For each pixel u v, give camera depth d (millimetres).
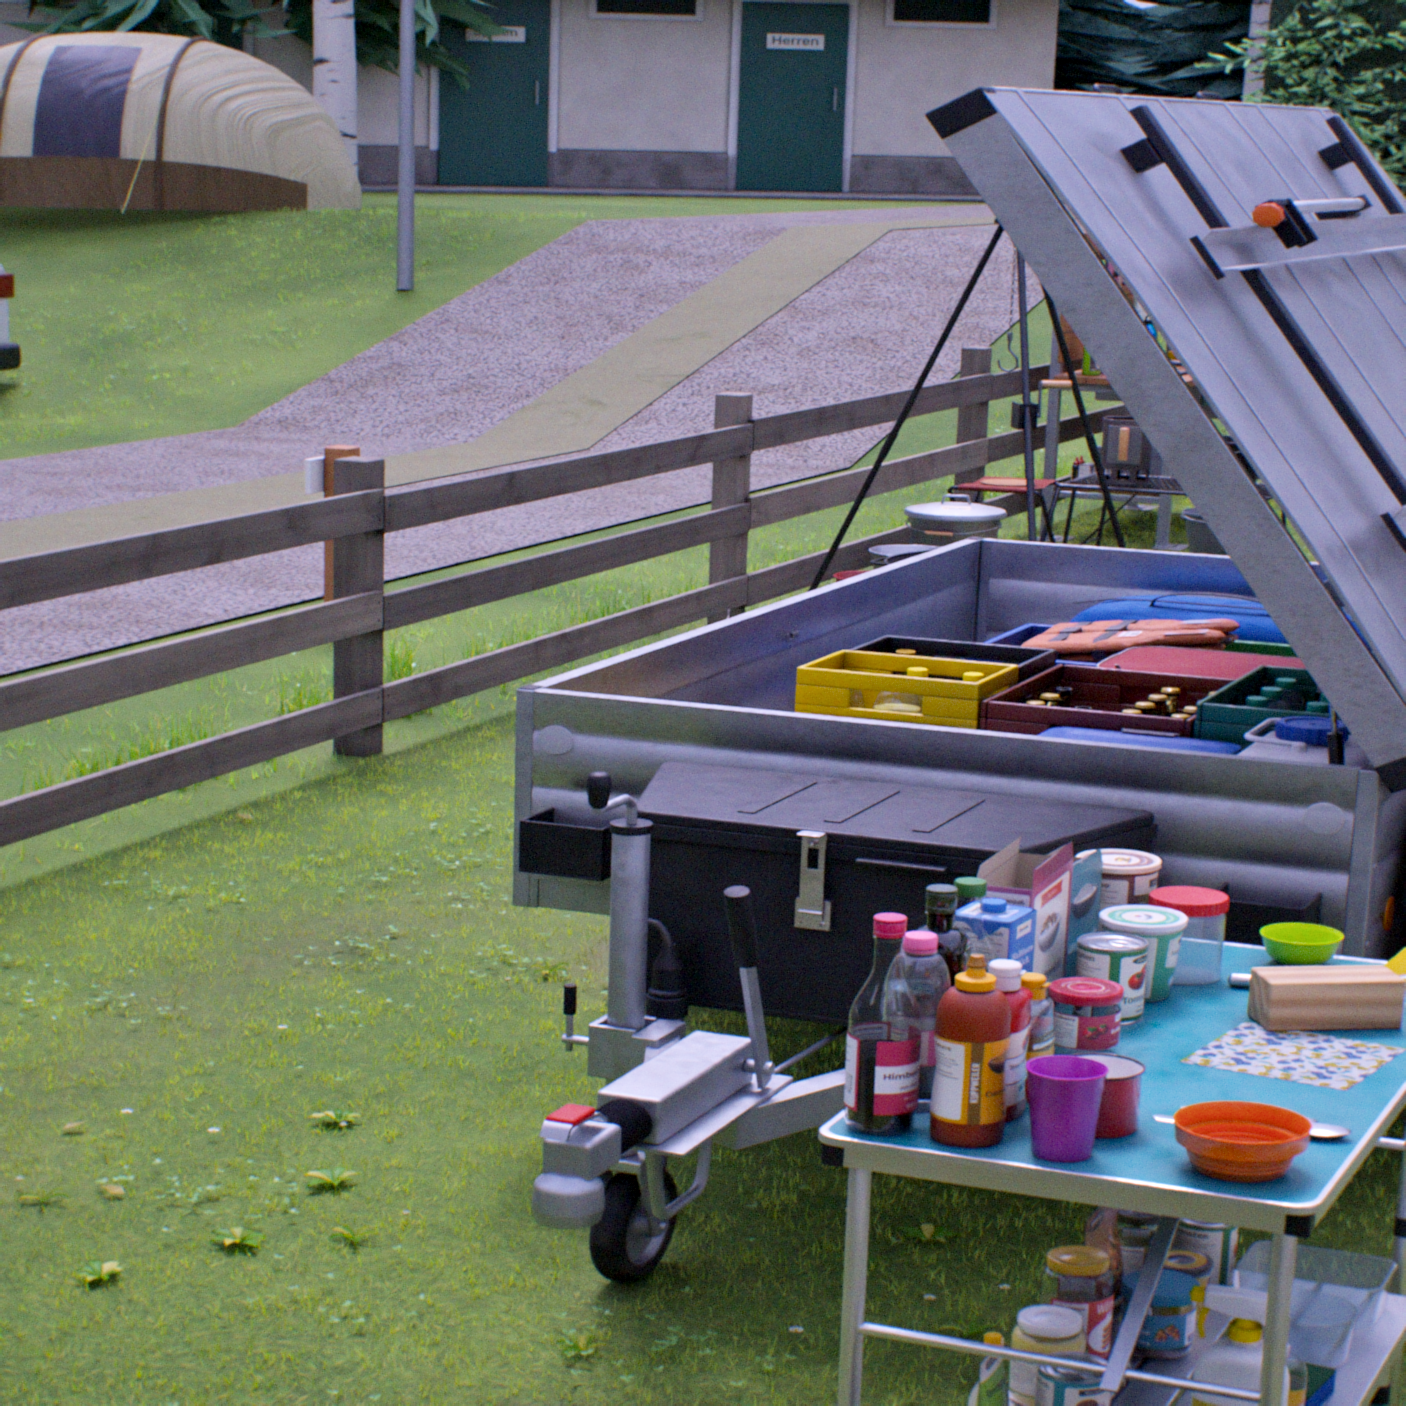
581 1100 4935
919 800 4224
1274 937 3674
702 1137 3616
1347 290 5097
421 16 25922
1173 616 5970
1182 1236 3613
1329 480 4327
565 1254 4260
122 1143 4681
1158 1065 3239
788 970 4106
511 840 6718
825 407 9983
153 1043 5190
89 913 6027
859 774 4426
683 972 4120
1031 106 4229
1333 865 4188
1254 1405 3061
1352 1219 4465
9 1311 4015
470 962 5718
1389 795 4251
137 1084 4968
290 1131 4753
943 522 10230
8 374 16576
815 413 9911
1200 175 4766
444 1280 4155
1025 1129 3021
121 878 6273
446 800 7101
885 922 2950
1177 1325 3410
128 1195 4456
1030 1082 2922
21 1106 4845
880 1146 2967
